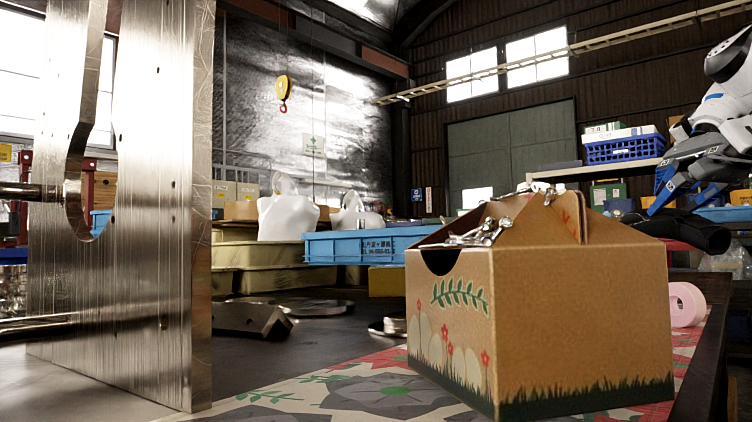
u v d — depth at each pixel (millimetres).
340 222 1940
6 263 1772
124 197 498
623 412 382
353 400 432
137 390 463
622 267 401
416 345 517
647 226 973
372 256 1321
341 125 10938
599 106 9512
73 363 564
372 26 11863
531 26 10371
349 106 11187
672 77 8698
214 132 8441
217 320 815
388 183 12114
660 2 8889
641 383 398
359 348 663
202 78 432
